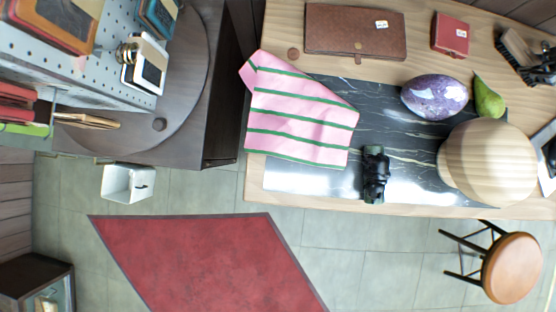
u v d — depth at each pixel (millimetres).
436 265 1379
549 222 1384
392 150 511
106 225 1376
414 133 512
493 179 354
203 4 640
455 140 417
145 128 582
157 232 1376
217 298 1369
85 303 1369
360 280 1379
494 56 517
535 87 516
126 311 1370
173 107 583
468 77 516
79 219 1381
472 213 509
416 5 519
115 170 1233
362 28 495
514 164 340
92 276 1374
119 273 1375
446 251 1381
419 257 1380
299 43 516
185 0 592
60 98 454
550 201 510
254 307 1368
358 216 1385
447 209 509
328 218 1385
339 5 496
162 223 1377
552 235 1383
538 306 1371
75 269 1374
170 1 434
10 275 1043
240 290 1370
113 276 1374
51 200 1383
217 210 1385
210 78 635
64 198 1384
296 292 1370
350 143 511
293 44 516
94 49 341
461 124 429
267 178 509
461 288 1376
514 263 934
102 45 360
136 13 368
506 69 517
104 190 1159
